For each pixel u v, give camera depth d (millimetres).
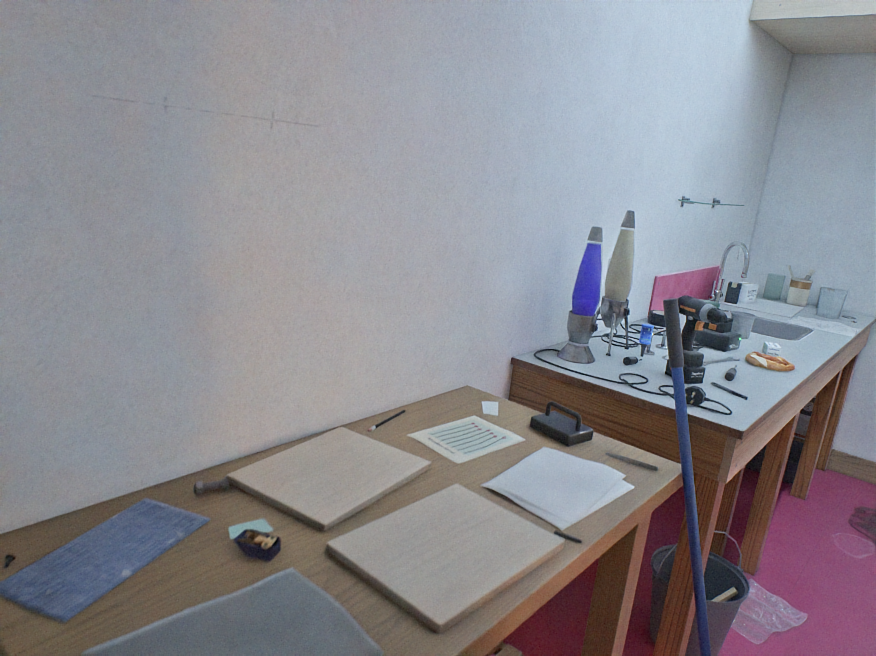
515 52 1683
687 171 2779
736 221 3480
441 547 1058
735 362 2243
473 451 1455
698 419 1679
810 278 3608
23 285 943
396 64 1383
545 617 2208
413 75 1429
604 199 2259
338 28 1249
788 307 3415
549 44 1789
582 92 1979
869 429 3523
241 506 1143
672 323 1409
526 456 1460
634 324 2639
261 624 861
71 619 844
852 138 3396
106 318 1045
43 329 978
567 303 2237
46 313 975
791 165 3593
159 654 793
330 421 1493
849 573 2659
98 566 946
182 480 1208
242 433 1309
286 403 1379
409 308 1609
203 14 1046
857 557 2785
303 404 1417
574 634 2141
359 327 1491
